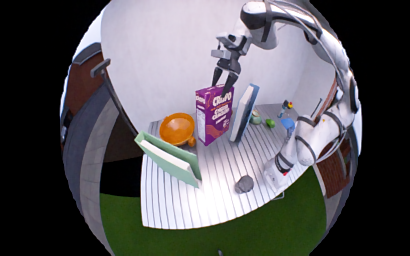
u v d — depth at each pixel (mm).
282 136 698
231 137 641
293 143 352
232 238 686
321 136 177
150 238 572
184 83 816
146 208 367
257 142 666
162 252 472
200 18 449
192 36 544
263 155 599
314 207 593
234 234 720
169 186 474
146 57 527
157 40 473
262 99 1275
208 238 699
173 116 704
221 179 514
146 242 507
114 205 681
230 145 664
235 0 348
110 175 976
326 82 613
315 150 187
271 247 473
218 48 271
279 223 692
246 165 563
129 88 623
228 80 313
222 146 649
